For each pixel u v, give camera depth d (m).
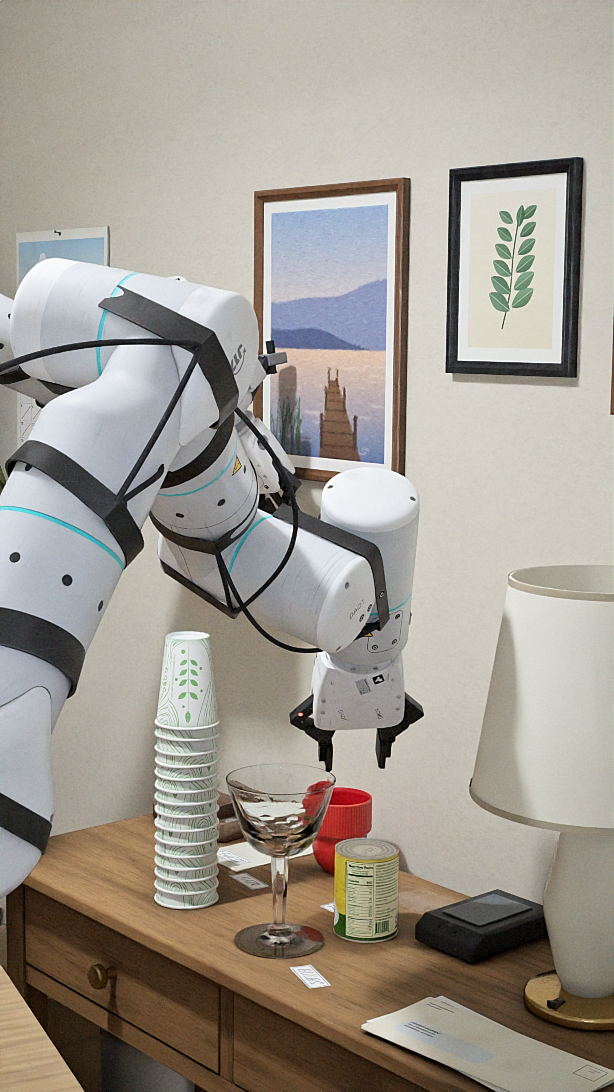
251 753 2.366
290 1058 1.724
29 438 1.165
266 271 2.243
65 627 1.106
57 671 1.103
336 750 2.220
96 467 1.132
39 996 2.168
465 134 1.950
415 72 2.005
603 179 1.797
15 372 1.983
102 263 2.552
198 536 1.470
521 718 1.569
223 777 2.423
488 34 1.909
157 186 2.435
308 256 2.173
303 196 2.166
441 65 1.971
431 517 2.044
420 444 2.049
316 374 2.180
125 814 2.635
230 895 1.997
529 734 1.560
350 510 1.548
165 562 1.585
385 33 2.040
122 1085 2.706
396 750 2.128
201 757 1.928
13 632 1.083
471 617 2.005
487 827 2.012
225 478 1.420
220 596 1.565
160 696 1.937
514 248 1.894
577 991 1.653
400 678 1.710
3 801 1.056
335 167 2.130
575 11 1.809
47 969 2.101
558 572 1.712
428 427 2.036
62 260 1.263
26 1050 1.531
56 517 1.115
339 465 2.159
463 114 1.950
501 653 1.613
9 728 1.062
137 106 2.458
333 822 2.045
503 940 1.811
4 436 2.836
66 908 2.053
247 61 2.251
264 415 2.271
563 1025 1.625
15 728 1.065
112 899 1.978
